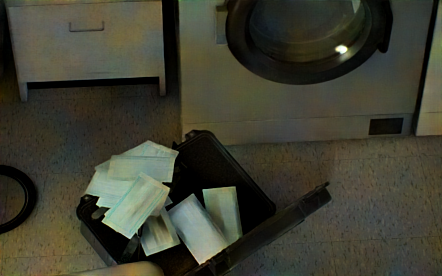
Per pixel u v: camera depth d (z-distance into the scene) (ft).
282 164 11.780
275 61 10.979
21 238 11.152
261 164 11.780
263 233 9.632
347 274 10.883
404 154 11.874
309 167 11.755
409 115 11.743
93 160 11.810
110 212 10.465
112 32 11.650
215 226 10.530
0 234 11.183
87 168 11.739
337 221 11.298
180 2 10.496
